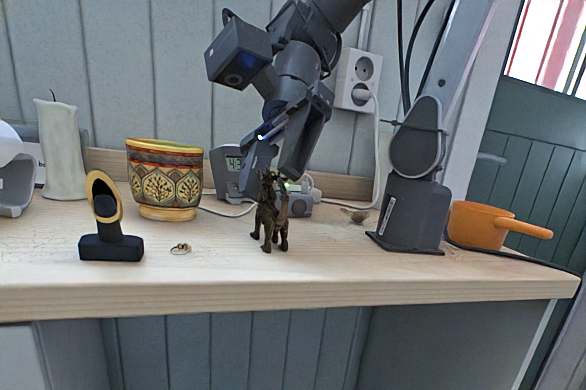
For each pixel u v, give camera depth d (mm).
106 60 607
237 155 648
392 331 983
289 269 403
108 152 652
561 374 1727
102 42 595
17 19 547
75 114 492
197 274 354
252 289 365
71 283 302
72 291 304
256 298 371
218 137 721
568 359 1693
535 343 633
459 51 436
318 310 998
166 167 456
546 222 1374
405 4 737
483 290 491
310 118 437
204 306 354
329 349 1074
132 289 321
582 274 1597
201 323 887
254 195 477
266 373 1028
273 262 415
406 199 511
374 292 423
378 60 729
